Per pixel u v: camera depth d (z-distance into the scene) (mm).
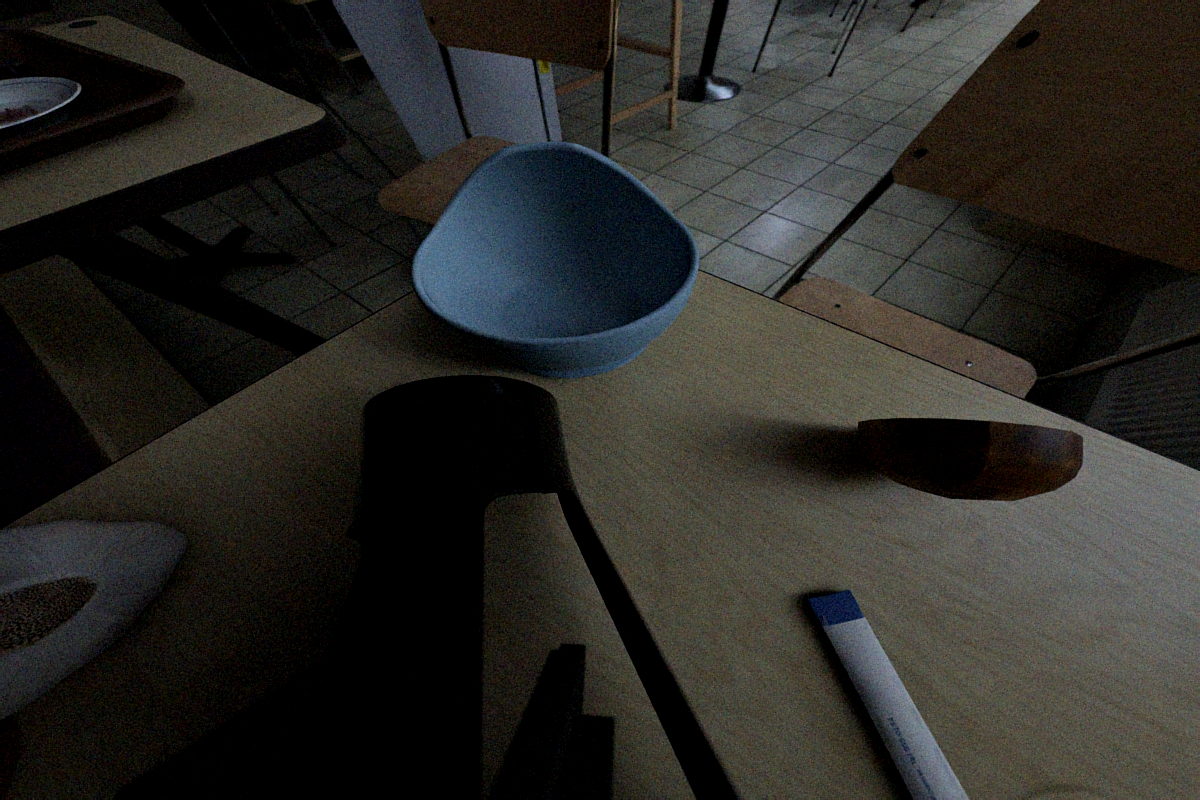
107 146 299
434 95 835
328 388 170
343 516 140
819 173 1451
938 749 99
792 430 152
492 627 120
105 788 103
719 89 1823
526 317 177
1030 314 1052
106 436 552
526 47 622
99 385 685
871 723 105
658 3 2613
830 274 1159
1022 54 294
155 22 2731
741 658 114
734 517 135
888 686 105
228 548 135
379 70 759
